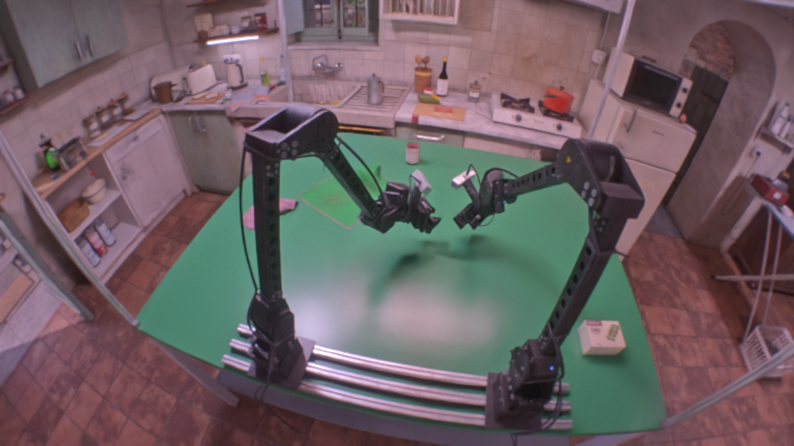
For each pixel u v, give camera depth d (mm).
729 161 1752
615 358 713
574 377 682
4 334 1152
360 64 2041
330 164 559
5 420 778
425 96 1762
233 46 2072
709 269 2024
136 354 1360
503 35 1702
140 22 1722
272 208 469
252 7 1844
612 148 379
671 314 1702
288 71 1406
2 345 1089
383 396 657
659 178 1459
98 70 1505
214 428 1163
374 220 785
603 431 566
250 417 1236
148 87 2048
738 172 1701
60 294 1399
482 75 1917
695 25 1216
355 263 954
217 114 1891
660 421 547
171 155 2156
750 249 1869
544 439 1023
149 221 2037
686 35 1285
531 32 1641
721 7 1053
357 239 1031
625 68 1325
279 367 603
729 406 1119
